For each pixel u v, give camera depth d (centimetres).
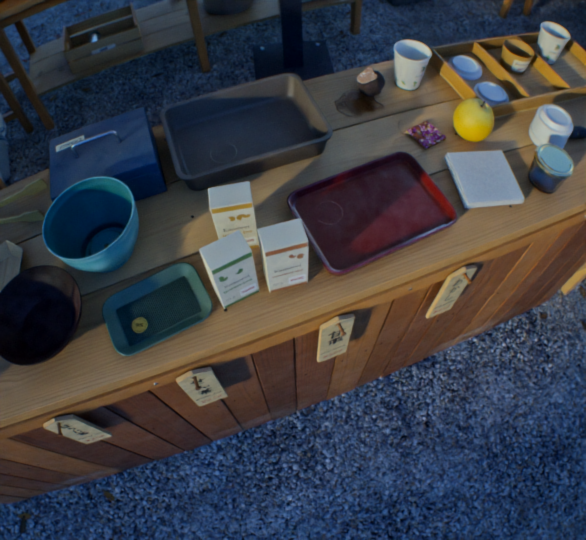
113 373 70.2
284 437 146.8
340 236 76.3
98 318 74.5
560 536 120.7
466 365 151.1
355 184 80.7
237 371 90.5
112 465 129.1
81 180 77.0
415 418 144.8
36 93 201.3
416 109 88.8
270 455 144.3
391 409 148.6
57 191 76.5
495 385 146.2
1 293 72.8
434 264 73.4
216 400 94.1
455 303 104.7
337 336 85.1
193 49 239.7
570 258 113.5
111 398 76.6
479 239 74.4
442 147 83.8
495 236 74.4
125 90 230.1
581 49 91.8
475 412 143.7
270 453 146.3
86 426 81.8
